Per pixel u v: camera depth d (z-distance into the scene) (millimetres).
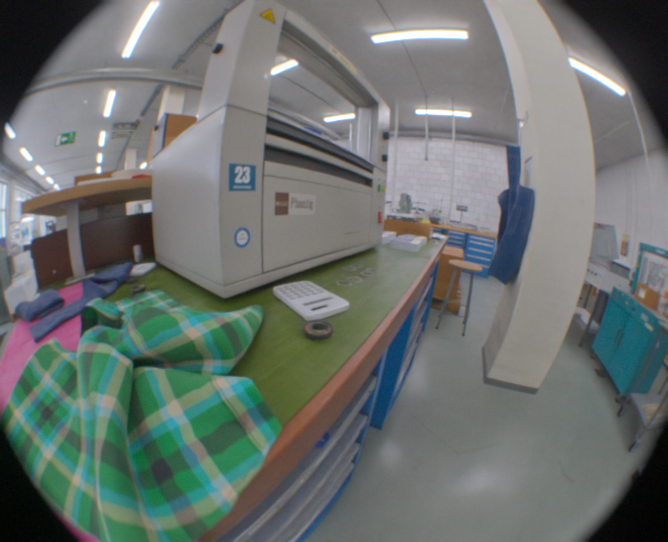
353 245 584
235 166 241
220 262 262
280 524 218
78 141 2714
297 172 342
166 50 1531
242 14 143
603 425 429
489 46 1423
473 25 1127
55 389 61
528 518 261
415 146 6538
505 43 607
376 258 623
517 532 226
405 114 5145
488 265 3740
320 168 424
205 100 217
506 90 2383
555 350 881
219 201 238
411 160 6764
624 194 1682
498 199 1163
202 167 244
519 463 572
